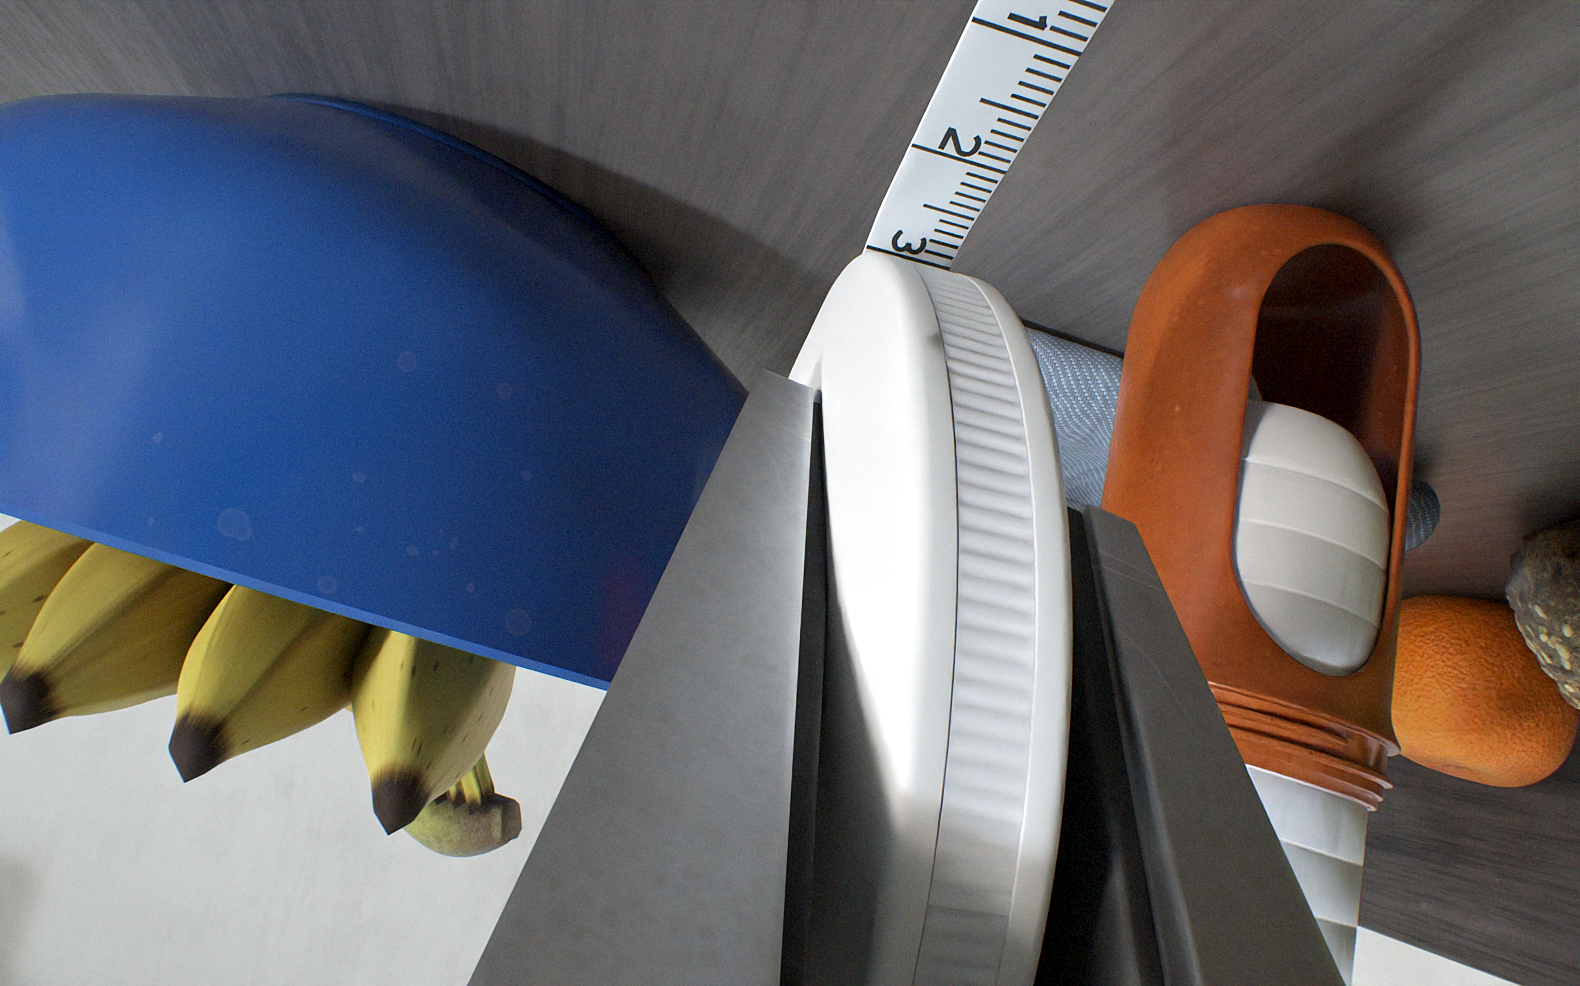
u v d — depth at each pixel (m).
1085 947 0.050
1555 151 0.132
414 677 0.192
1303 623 0.142
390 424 0.157
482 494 0.162
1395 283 0.153
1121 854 0.050
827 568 0.055
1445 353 0.188
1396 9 0.118
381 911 1.139
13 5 0.229
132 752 1.083
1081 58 0.142
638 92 0.186
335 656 0.200
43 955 1.046
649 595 0.180
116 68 0.245
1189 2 0.127
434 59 0.196
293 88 0.227
